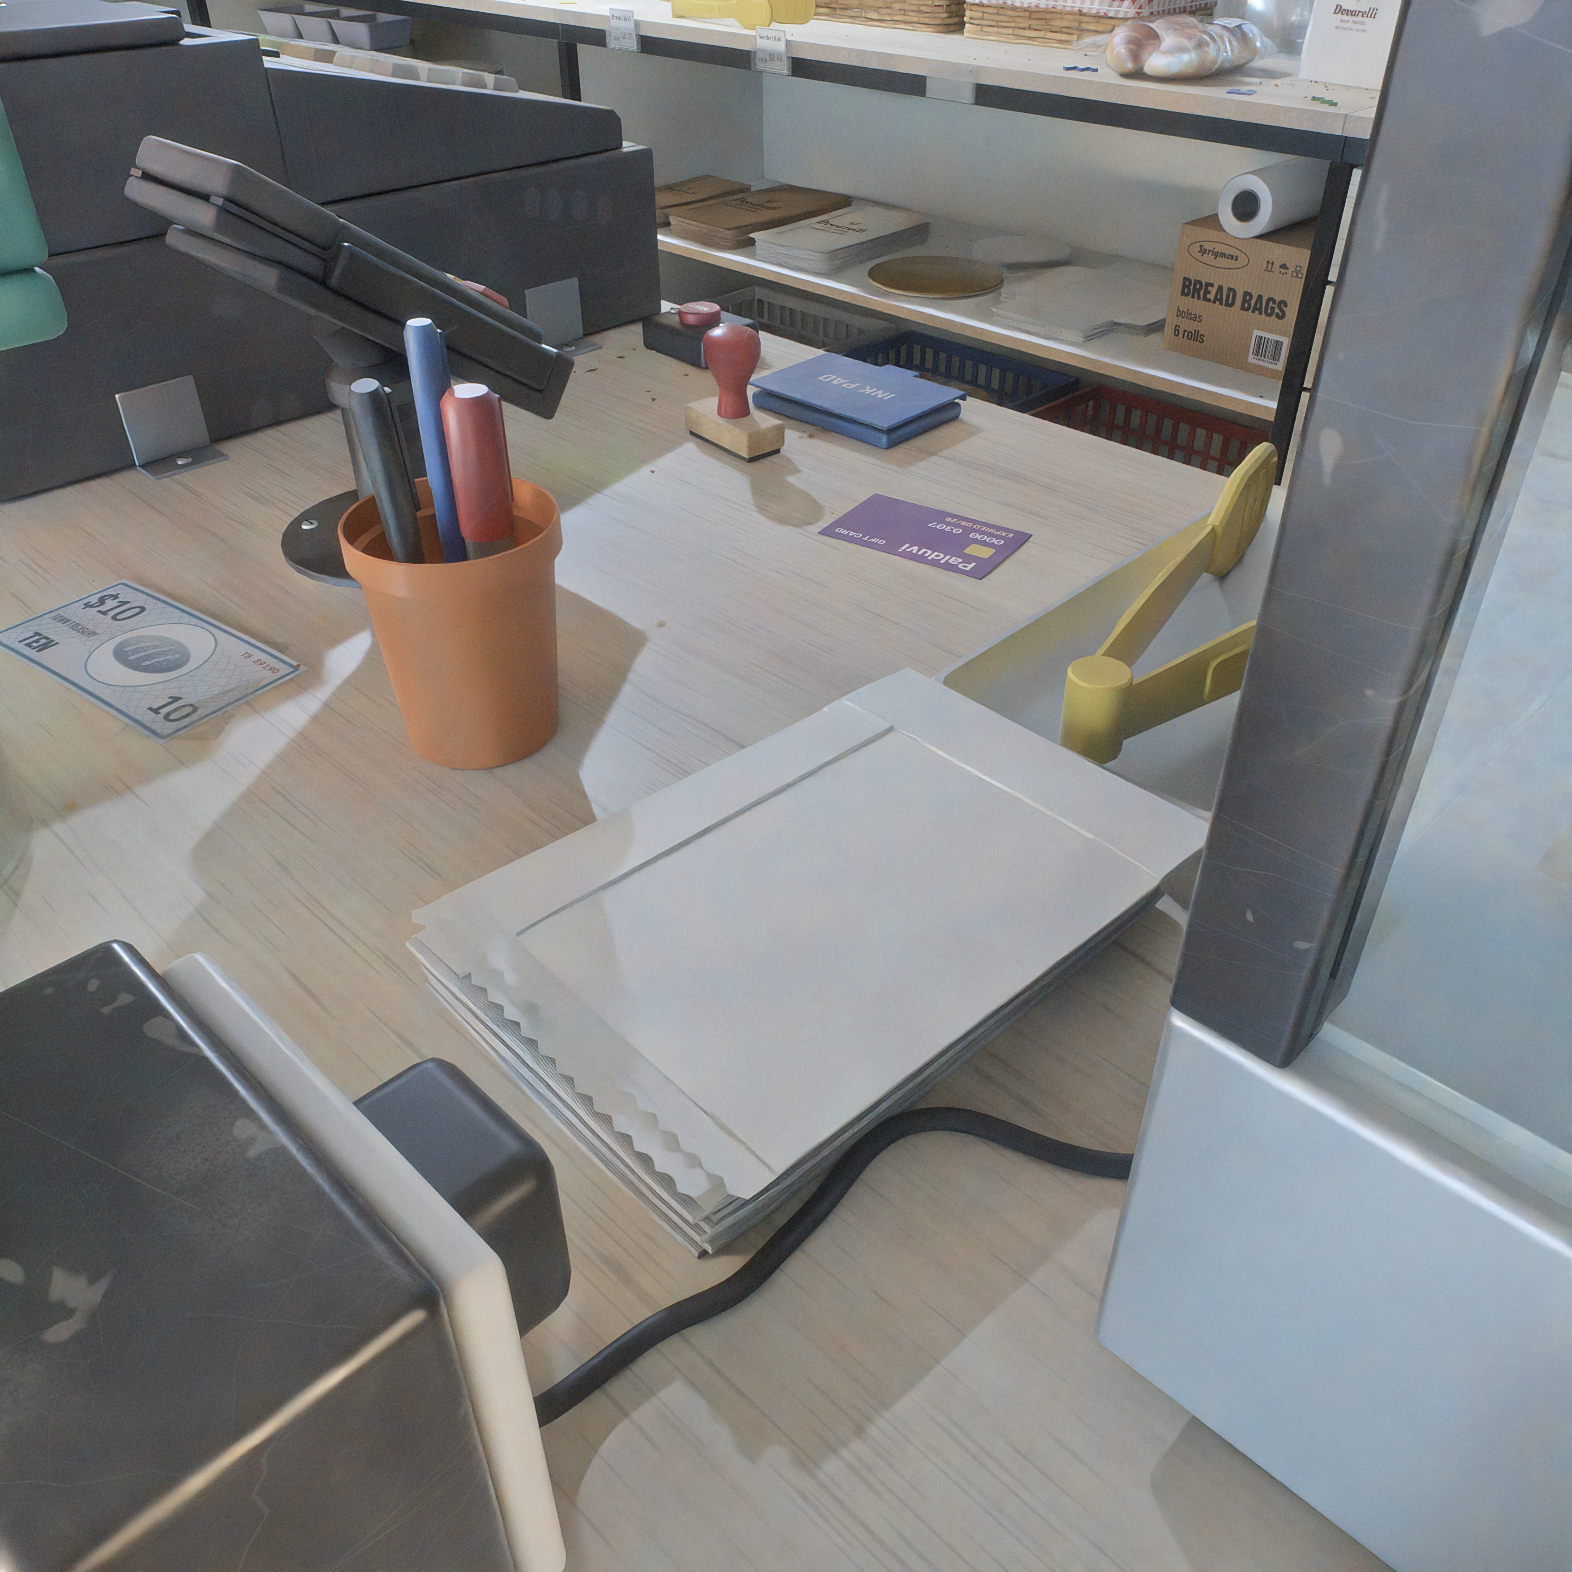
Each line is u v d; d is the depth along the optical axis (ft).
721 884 1.239
